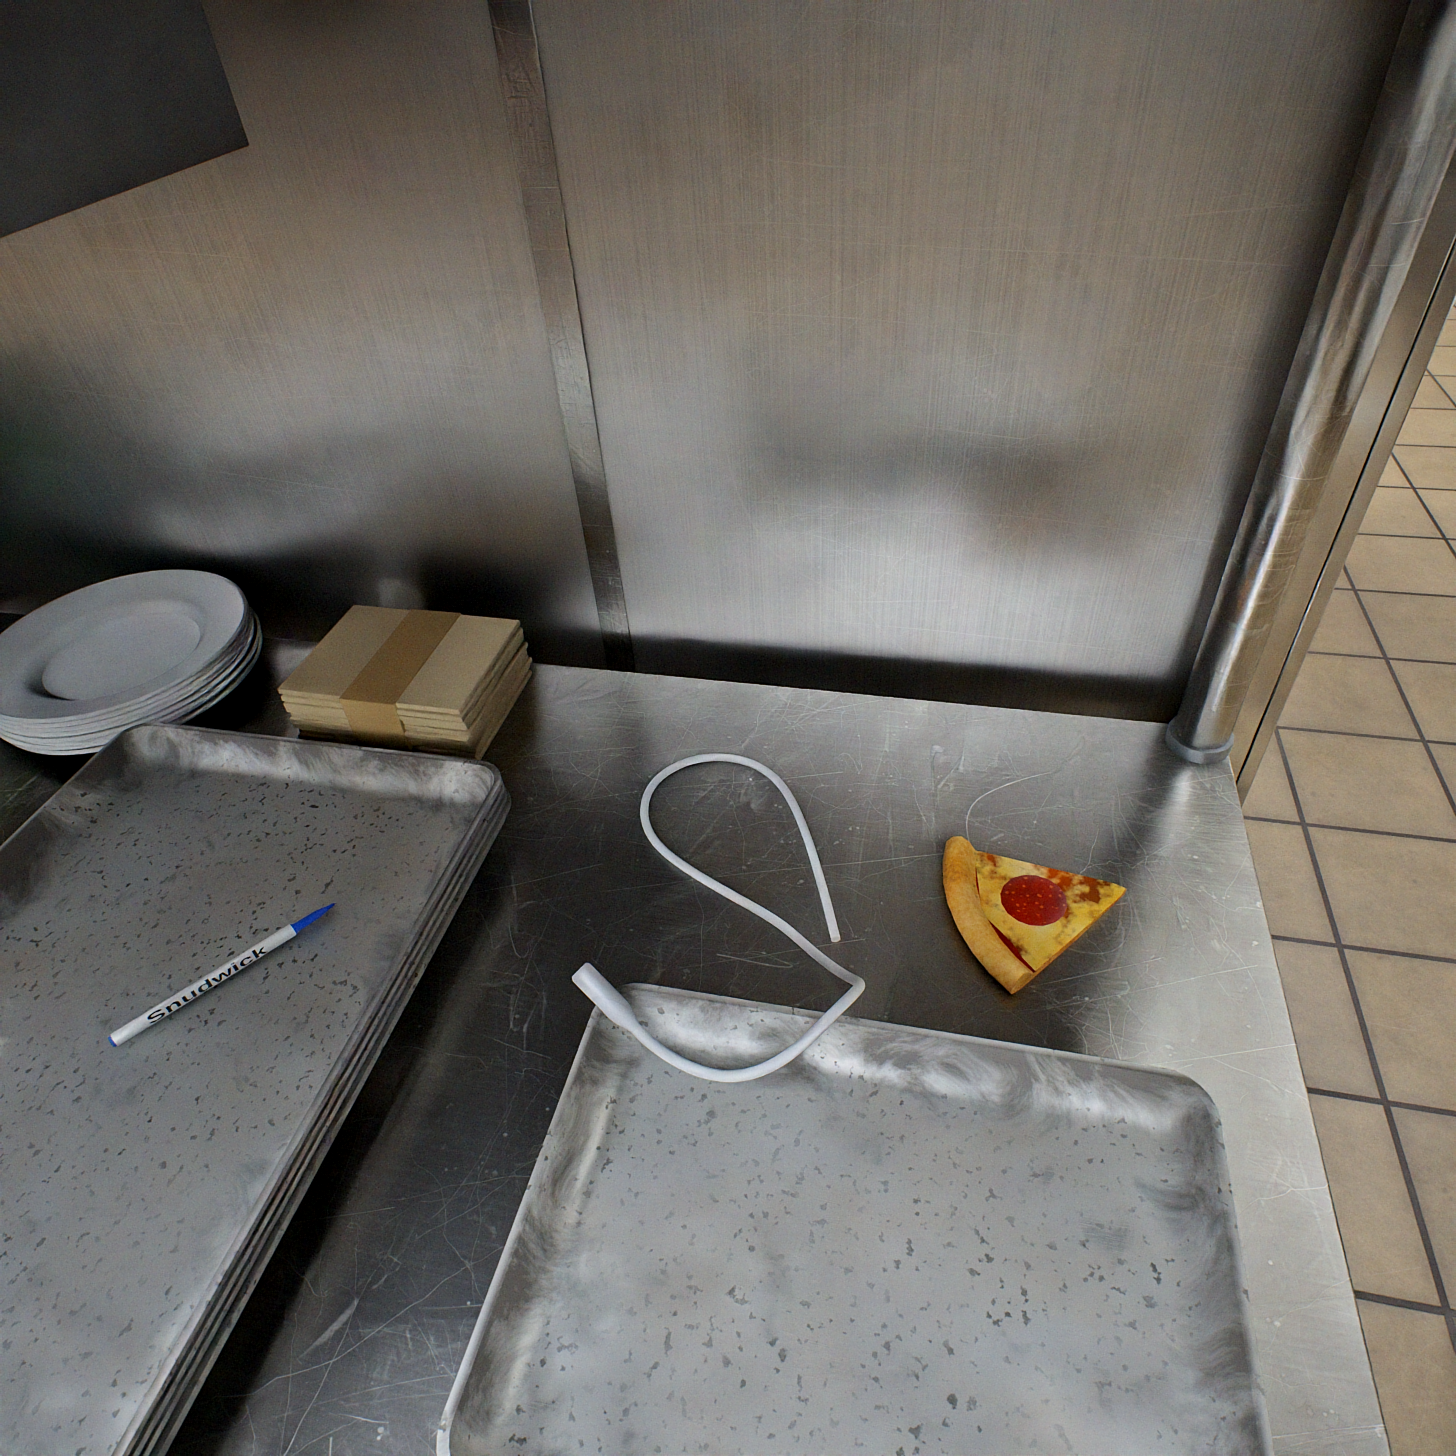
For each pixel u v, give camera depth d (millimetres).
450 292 716
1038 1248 460
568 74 605
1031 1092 514
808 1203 482
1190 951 626
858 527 771
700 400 729
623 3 574
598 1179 496
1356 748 1107
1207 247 592
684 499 788
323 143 665
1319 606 716
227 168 691
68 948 637
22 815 783
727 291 672
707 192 633
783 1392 422
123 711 792
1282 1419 438
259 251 727
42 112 367
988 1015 599
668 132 614
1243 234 583
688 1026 551
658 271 673
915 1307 444
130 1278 480
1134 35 533
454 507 844
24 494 946
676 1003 548
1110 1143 496
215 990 606
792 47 571
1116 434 678
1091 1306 441
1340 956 903
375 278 721
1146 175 574
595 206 654
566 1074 585
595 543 833
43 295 793
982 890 663
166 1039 581
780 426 729
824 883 677
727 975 631
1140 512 712
